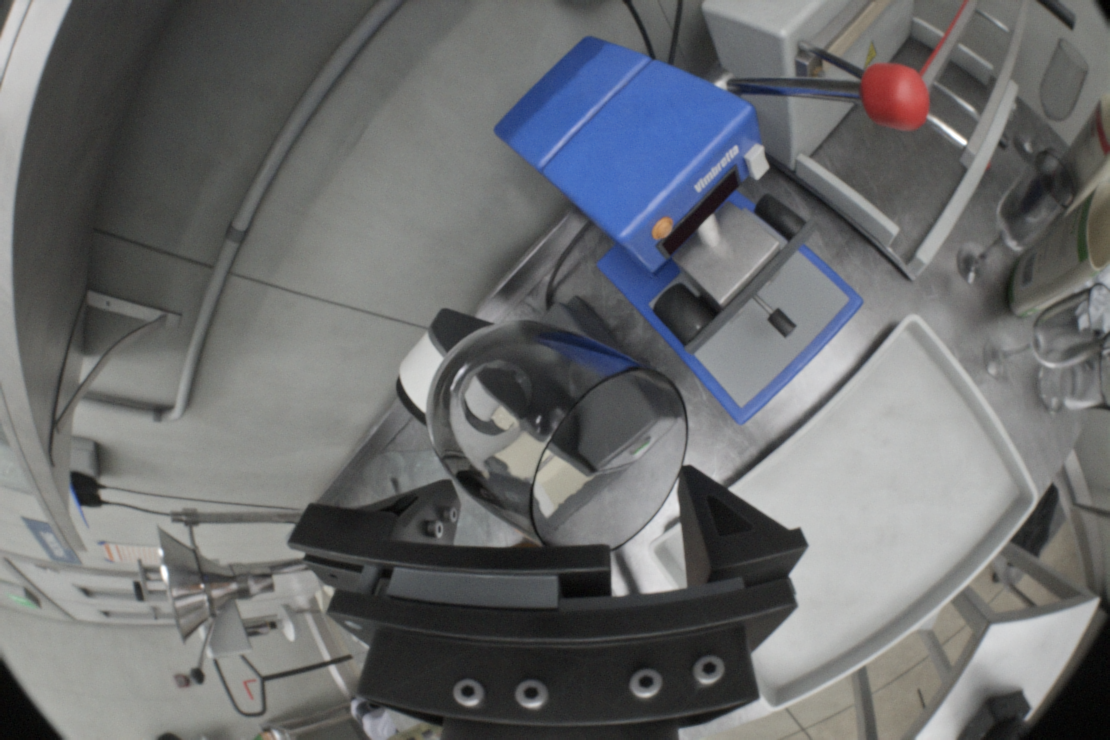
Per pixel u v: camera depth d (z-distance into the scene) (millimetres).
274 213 368
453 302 649
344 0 248
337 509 93
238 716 1022
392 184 434
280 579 1283
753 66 294
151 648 932
